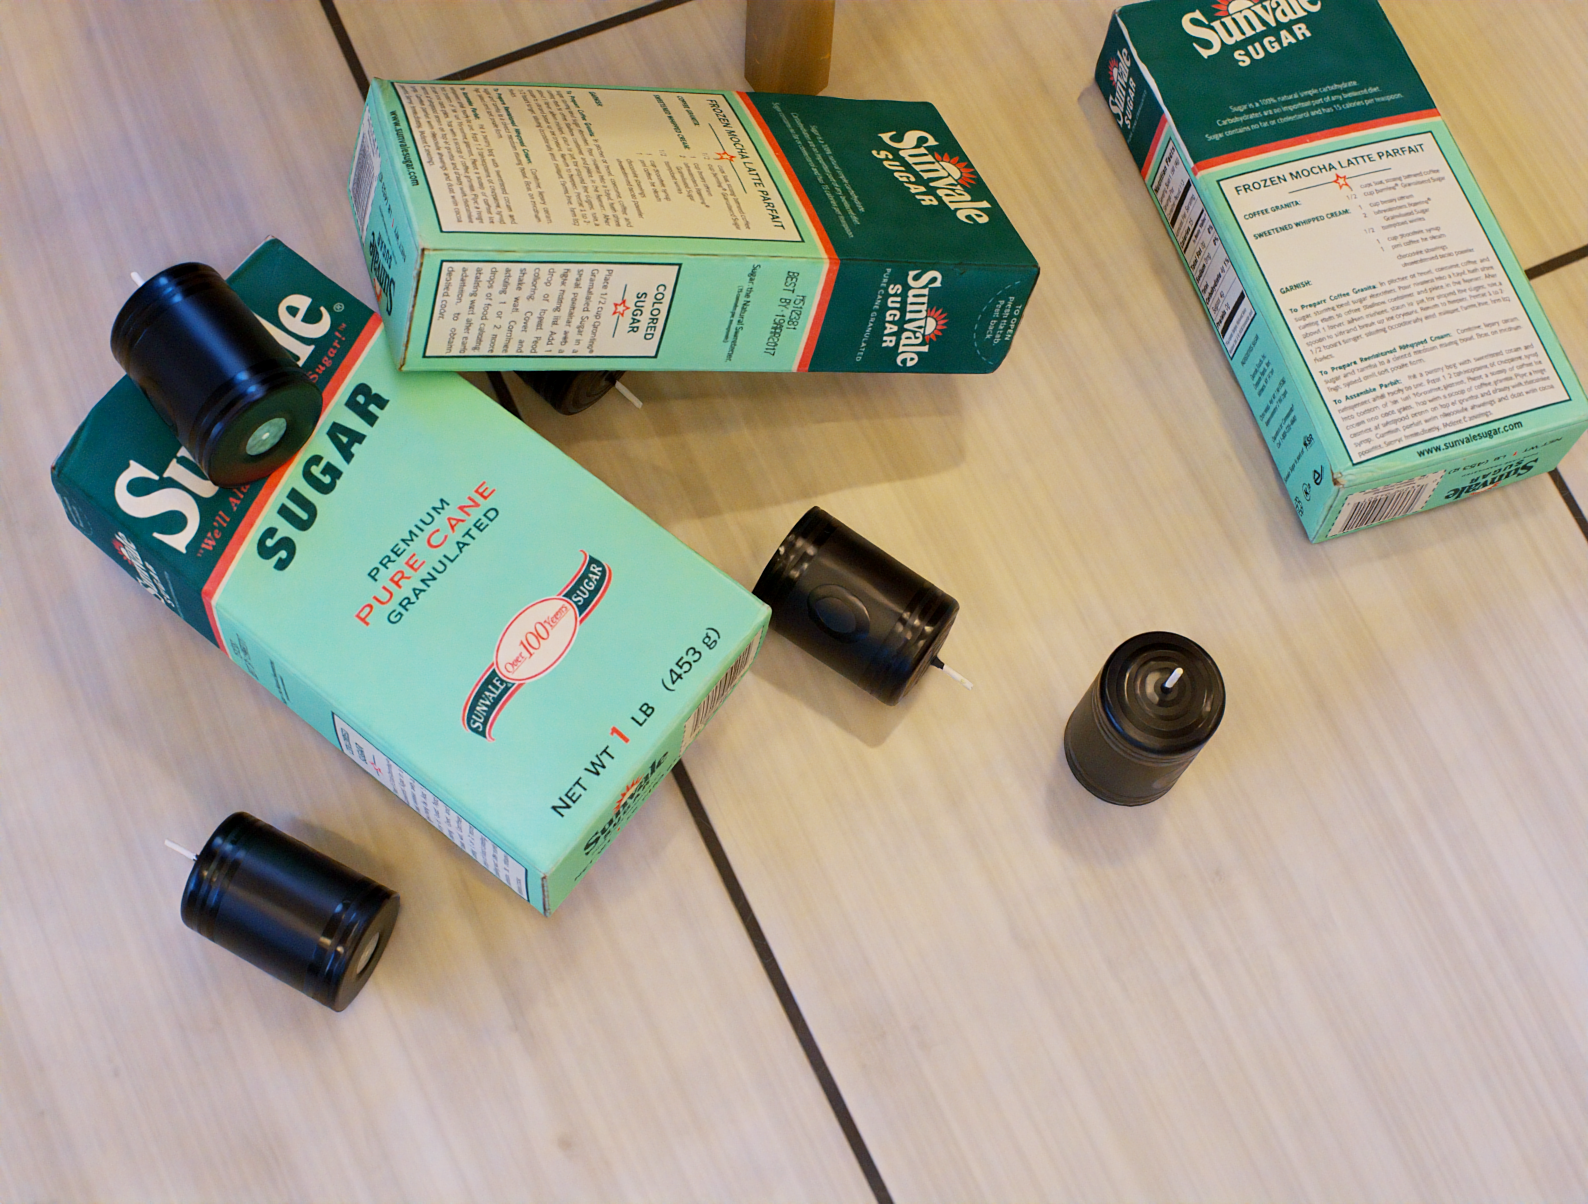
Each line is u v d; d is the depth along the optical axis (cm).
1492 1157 62.0
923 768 64.5
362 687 55.7
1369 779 65.6
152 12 71.0
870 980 62.2
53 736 62.4
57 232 67.9
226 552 56.7
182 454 57.7
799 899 62.9
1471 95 74.7
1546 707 67.0
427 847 62.4
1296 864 64.5
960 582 66.6
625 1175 59.8
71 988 60.0
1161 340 70.0
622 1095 60.5
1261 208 67.1
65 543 64.4
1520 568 68.5
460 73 71.1
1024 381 69.0
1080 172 71.9
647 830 63.1
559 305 58.1
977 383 68.9
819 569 62.5
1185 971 63.1
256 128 69.8
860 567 62.6
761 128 64.2
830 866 63.3
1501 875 65.0
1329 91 69.1
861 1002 62.0
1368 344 65.5
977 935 63.0
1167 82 68.8
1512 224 72.9
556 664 56.1
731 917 62.5
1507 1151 62.1
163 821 61.9
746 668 60.1
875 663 62.5
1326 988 63.3
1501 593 68.1
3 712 62.5
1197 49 69.4
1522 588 68.3
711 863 63.0
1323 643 67.0
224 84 70.3
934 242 62.1
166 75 70.2
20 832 61.3
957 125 72.1
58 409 65.8
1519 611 68.0
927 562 66.7
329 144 69.8
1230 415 69.3
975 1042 61.9
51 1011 59.7
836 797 64.0
